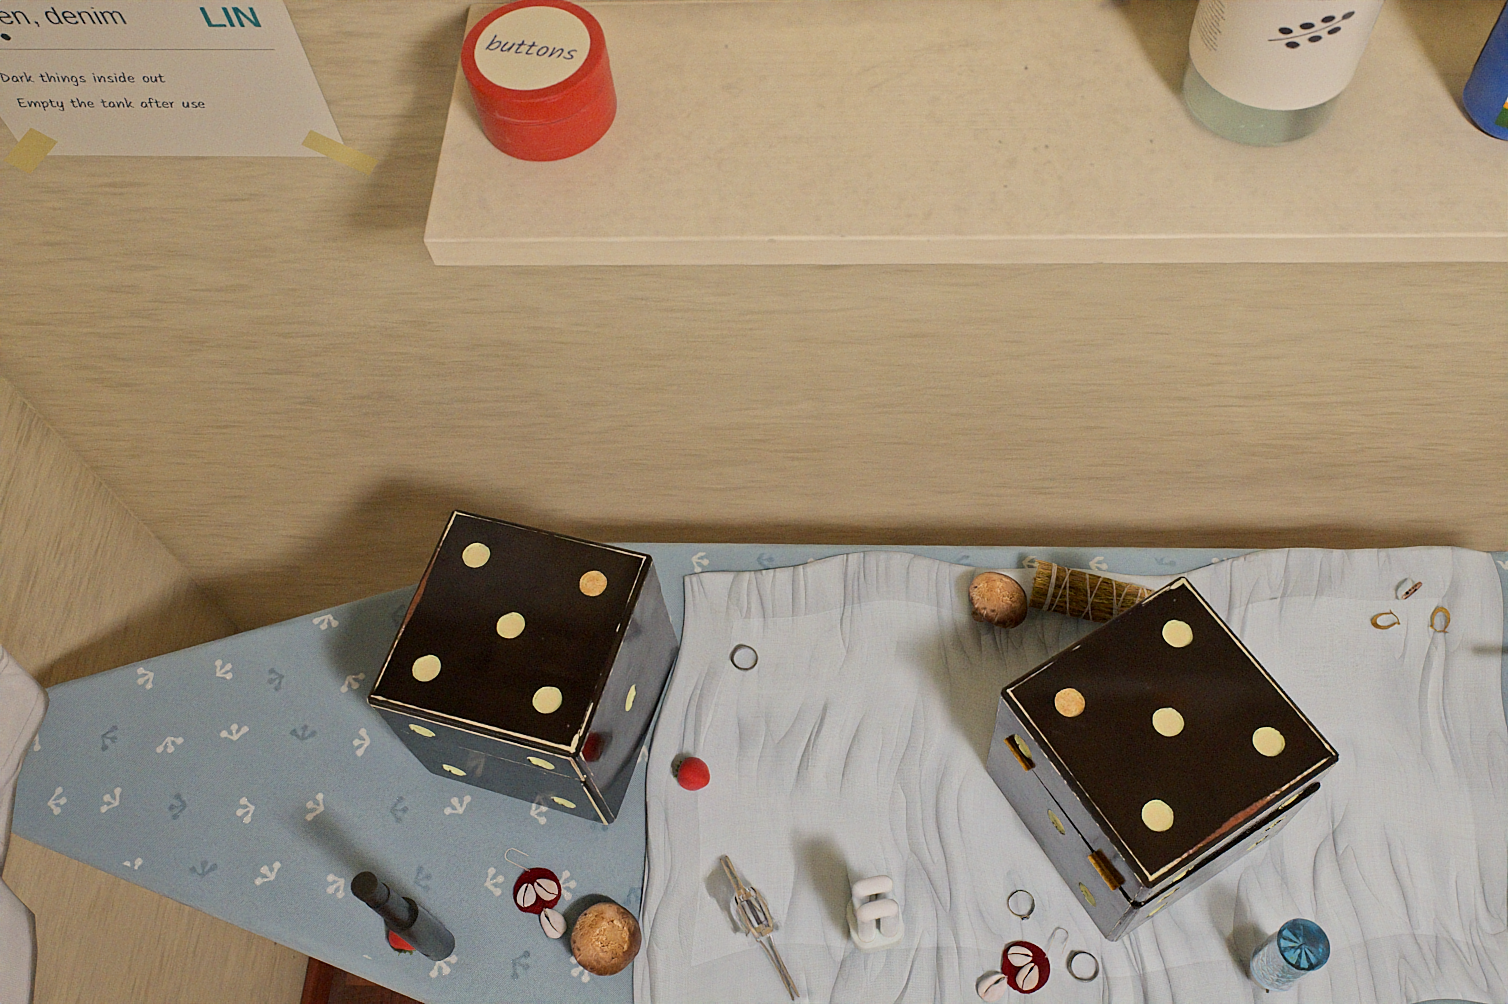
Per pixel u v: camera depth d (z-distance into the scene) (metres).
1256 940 0.951
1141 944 0.954
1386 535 1.283
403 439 1.207
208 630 1.512
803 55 0.749
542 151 0.714
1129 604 1.039
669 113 0.735
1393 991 0.928
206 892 1.012
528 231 0.702
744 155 0.718
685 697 1.059
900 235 0.687
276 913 1.002
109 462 1.264
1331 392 1.086
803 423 1.157
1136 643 0.897
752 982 0.957
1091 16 0.750
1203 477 1.206
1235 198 0.685
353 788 1.043
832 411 1.140
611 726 0.942
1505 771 0.995
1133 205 0.687
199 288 1.030
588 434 1.187
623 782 1.012
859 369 1.086
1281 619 1.062
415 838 1.022
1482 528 1.264
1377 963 0.938
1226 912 0.961
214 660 1.100
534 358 1.091
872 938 0.923
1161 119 0.713
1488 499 1.218
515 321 1.050
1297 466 1.184
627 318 1.040
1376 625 1.051
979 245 0.688
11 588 1.163
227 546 1.405
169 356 1.110
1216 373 1.070
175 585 1.439
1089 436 1.156
